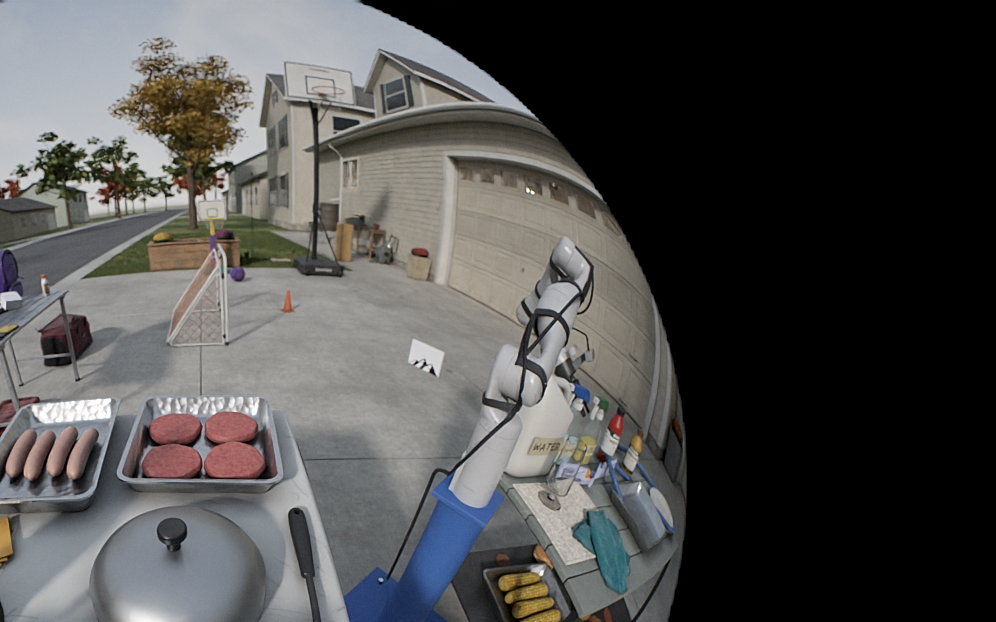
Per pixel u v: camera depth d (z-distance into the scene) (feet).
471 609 3.027
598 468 2.218
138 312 13.727
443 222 16.148
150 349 10.450
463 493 2.275
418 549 2.803
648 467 5.042
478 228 14.094
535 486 2.330
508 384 1.746
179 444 2.270
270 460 2.034
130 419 2.614
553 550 1.865
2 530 1.808
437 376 8.442
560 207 7.442
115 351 10.553
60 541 1.782
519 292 12.455
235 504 1.903
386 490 5.429
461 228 15.570
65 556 1.708
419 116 12.641
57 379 9.360
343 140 24.938
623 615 2.309
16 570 1.655
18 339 12.605
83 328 10.598
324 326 11.472
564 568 1.738
